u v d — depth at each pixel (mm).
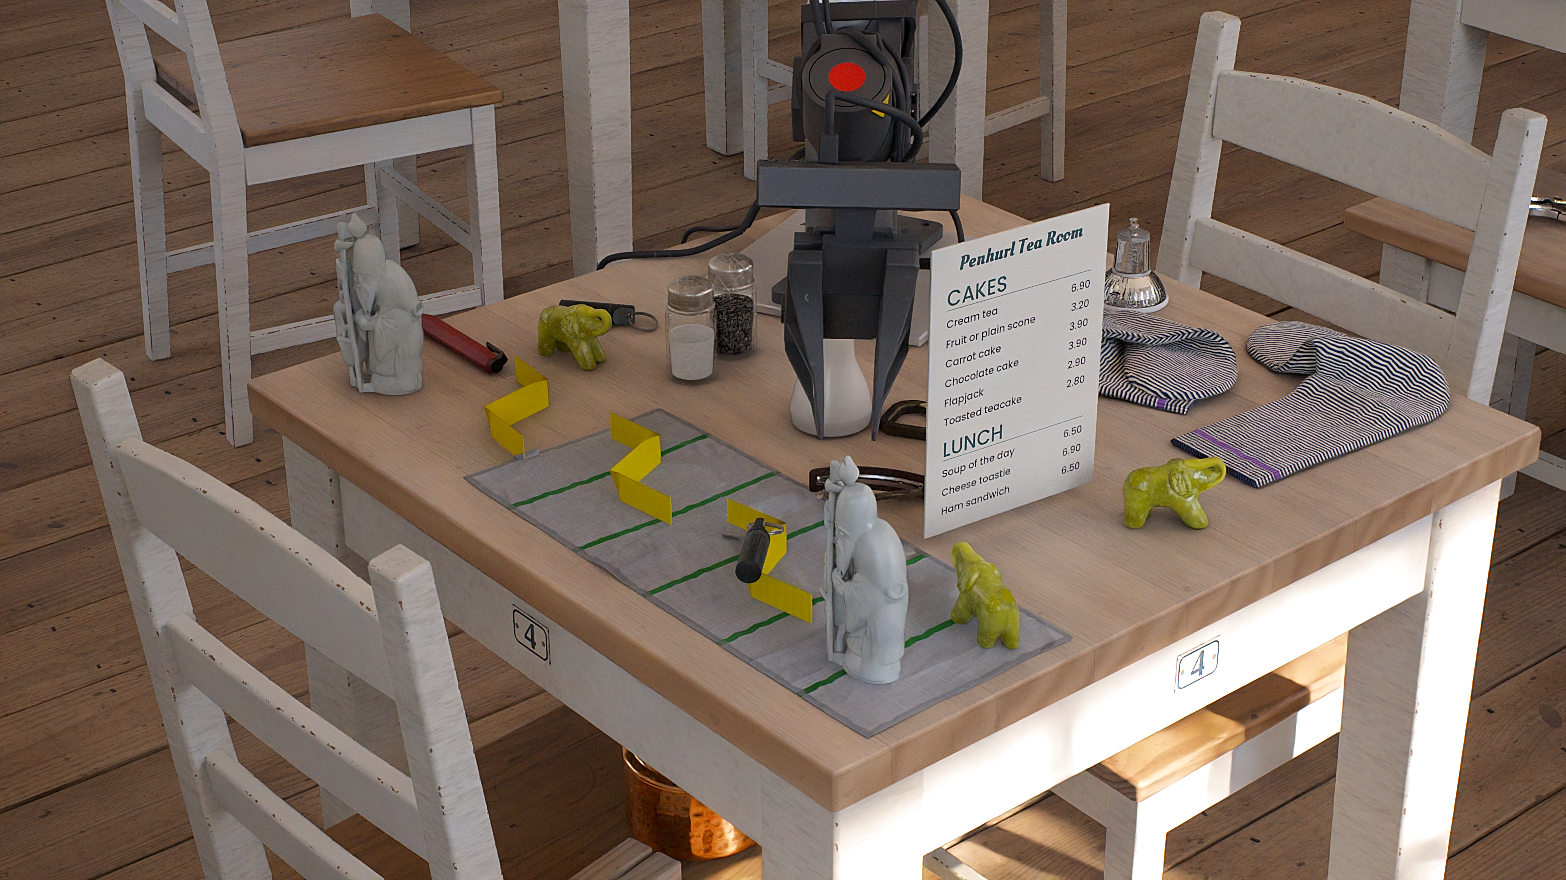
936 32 3914
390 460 1802
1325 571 1763
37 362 3716
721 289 1926
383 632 1395
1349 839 2011
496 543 1692
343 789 1553
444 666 1401
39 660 2967
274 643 3000
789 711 1506
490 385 1914
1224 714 2035
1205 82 2267
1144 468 1702
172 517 1574
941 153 3996
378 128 3375
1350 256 4065
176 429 3516
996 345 1640
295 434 1881
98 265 4045
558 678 1723
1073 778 2039
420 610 1375
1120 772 1964
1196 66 2272
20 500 3327
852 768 1456
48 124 4646
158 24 3317
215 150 3270
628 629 1592
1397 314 2149
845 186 1503
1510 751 2789
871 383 1915
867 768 1464
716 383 1916
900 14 1666
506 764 1973
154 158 3586
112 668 2953
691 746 1610
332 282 3981
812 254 1543
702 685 1534
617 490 1744
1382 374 1889
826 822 1499
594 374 1931
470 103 3417
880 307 1566
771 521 1679
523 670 1760
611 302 2054
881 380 1574
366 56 3562
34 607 3079
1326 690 2088
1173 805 2009
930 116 2026
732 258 1930
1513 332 2930
